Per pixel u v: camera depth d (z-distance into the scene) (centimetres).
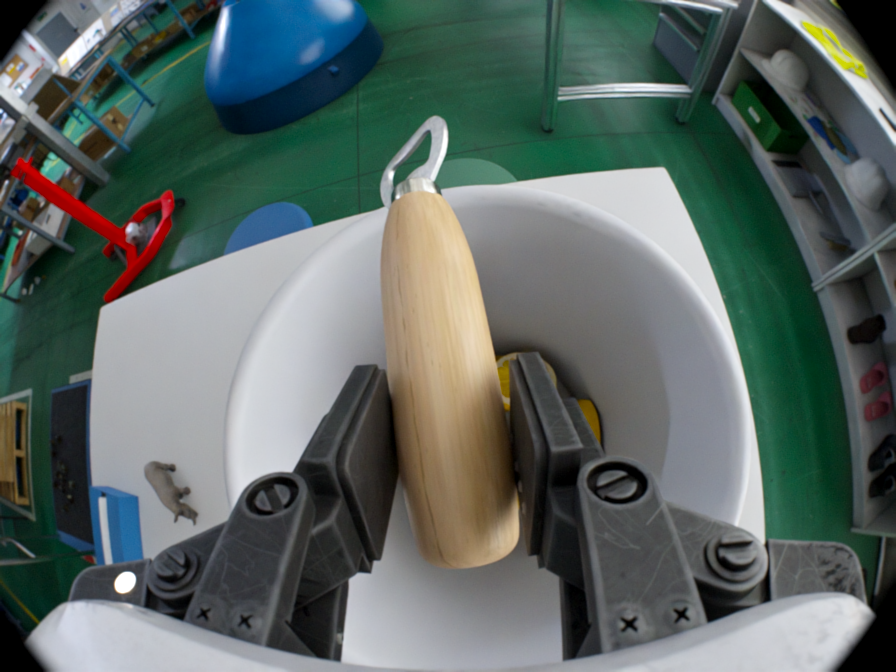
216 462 47.7
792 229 111.9
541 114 146.6
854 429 82.3
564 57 157.6
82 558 122.7
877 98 44.0
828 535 76.3
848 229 94.2
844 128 75.2
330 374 27.4
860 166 64.3
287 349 22.0
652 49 153.7
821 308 101.8
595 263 21.3
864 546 66.5
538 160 139.4
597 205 49.2
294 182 157.2
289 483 5.6
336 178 153.0
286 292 20.6
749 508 34.3
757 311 108.2
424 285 9.6
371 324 28.6
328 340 25.4
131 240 157.5
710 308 16.4
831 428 88.8
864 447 75.0
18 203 288.2
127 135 226.3
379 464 7.7
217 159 176.3
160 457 49.5
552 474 5.4
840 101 70.1
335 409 7.0
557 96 122.6
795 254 110.0
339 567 5.5
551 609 19.8
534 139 142.8
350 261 22.0
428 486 7.9
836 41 50.3
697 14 105.0
